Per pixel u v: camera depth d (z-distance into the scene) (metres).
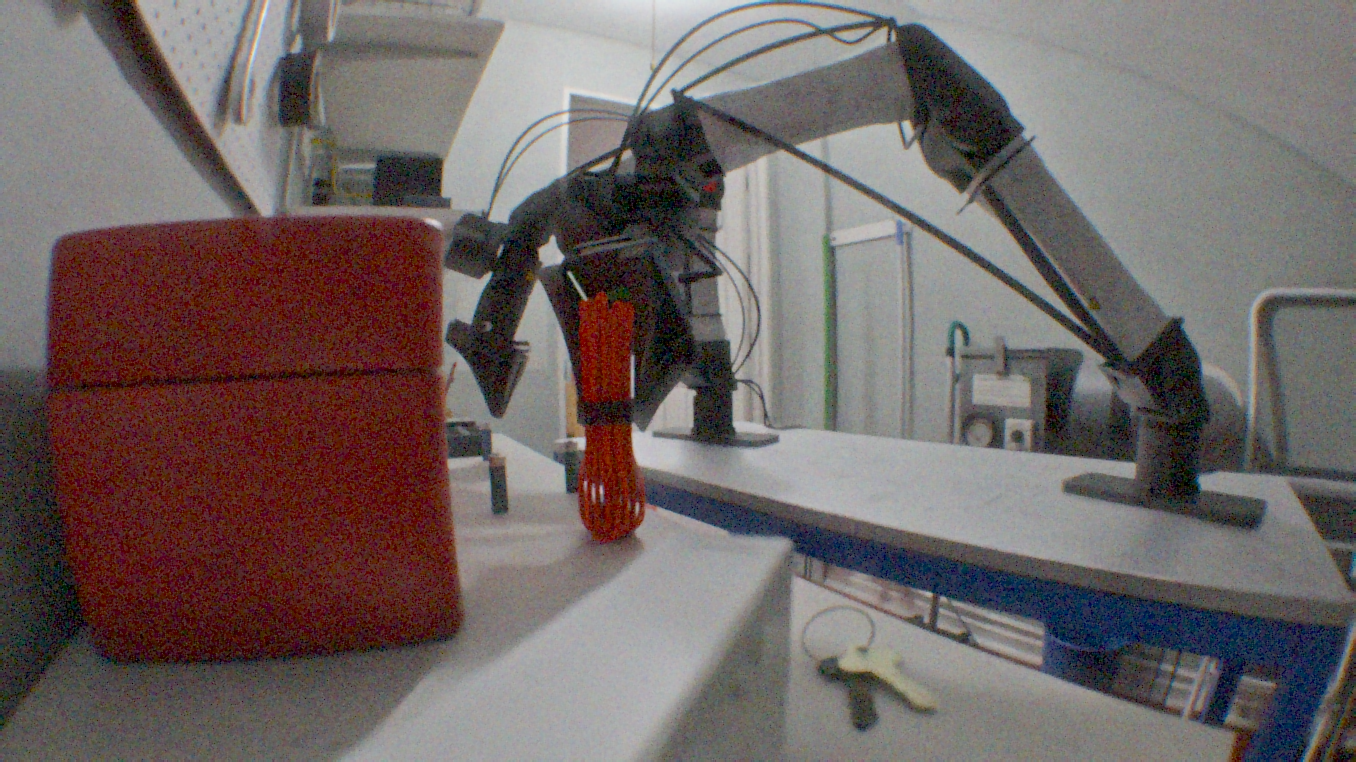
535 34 1.775
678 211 0.445
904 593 1.958
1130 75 1.090
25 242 0.119
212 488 0.164
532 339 1.877
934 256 1.803
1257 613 0.182
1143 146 1.113
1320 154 0.623
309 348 0.186
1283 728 0.150
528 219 0.624
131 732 0.099
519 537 0.380
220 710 0.133
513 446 0.801
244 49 0.374
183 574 0.155
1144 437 0.371
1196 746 0.106
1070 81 1.262
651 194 0.463
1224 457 0.997
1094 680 1.064
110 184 0.202
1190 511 0.321
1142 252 1.174
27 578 0.112
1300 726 0.140
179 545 0.155
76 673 0.111
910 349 1.925
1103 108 1.193
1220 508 0.299
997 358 1.291
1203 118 0.933
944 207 1.744
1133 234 1.190
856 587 2.161
